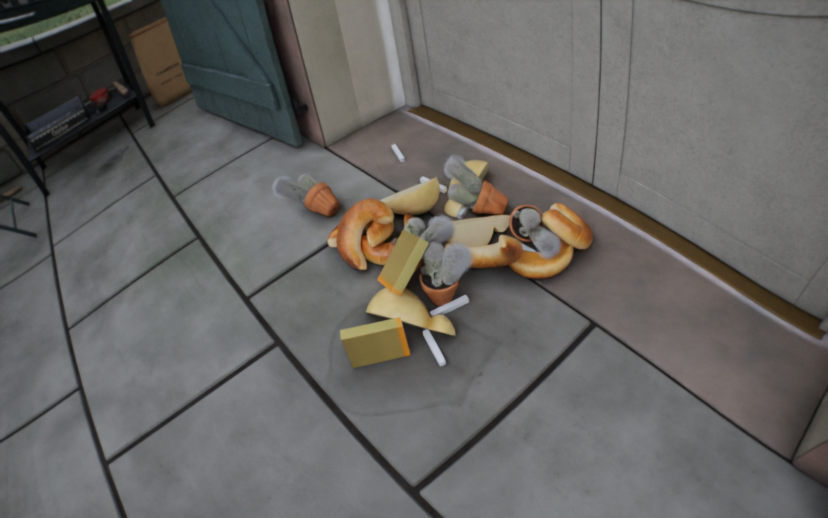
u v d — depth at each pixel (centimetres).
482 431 82.2
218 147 166.5
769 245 83.4
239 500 77.4
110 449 86.4
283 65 141.5
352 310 105.1
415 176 134.6
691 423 73.6
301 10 122.5
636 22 83.3
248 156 157.4
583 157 118.1
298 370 96.6
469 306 101.2
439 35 134.6
